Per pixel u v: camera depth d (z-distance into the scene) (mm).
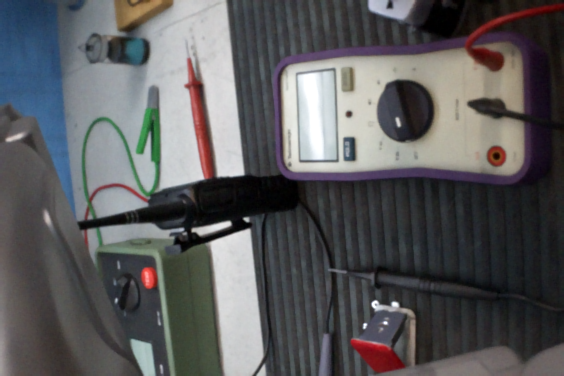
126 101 585
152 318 521
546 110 293
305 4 408
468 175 308
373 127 348
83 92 641
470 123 304
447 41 299
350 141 358
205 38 489
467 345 374
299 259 460
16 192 66
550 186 315
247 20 450
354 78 349
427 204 376
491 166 301
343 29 391
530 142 280
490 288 355
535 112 277
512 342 351
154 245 517
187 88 502
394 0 288
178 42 514
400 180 385
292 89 384
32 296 53
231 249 516
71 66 651
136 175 590
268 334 495
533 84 274
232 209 393
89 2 605
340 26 392
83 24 620
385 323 395
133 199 606
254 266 497
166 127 547
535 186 322
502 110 237
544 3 292
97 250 559
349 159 361
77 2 610
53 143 675
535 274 332
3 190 65
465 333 373
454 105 308
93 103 629
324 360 448
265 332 502
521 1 302
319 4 399
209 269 536
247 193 402
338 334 447
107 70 600
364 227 413
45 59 657
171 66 527
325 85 364
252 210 411
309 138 381
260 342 513
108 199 640
